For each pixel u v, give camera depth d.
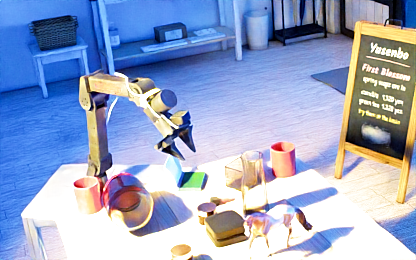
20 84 5.607
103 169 2.425
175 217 2.126
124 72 5.771
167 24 5.794
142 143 4.420
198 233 2.018
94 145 2.378
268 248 1.874
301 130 4.386
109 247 1.992
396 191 3.583
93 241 2.029
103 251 1.975
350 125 3.654
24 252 3.364
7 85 5.574
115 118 4.851
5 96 5.485
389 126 3.468
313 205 2.105
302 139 4.262
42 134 4.704
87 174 2.453
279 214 1.852
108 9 5.638
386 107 3.469
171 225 2.073
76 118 4.917
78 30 5.614
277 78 5.306
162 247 1.968
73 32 5.305
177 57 5.998
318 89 5.016
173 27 5.689
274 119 4.585
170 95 2.092
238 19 5.647
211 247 1.945
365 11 5.809
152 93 2.114
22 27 5.452
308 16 6.300
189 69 5.692
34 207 2.413
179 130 2.165
